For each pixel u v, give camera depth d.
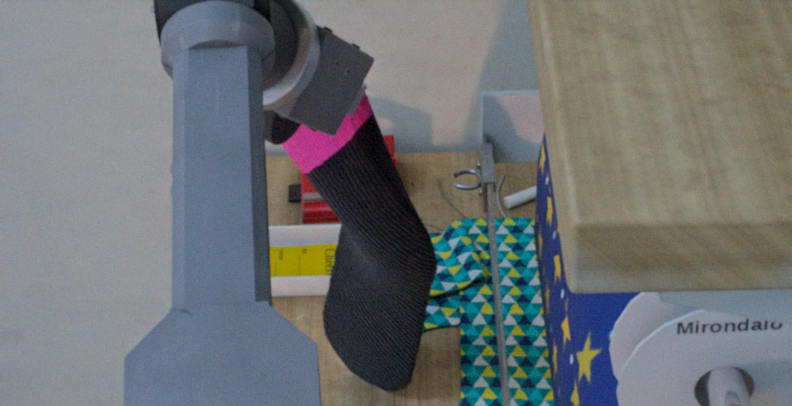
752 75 0.318
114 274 1.645
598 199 0.285
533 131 1.222
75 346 1.706
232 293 0.665
